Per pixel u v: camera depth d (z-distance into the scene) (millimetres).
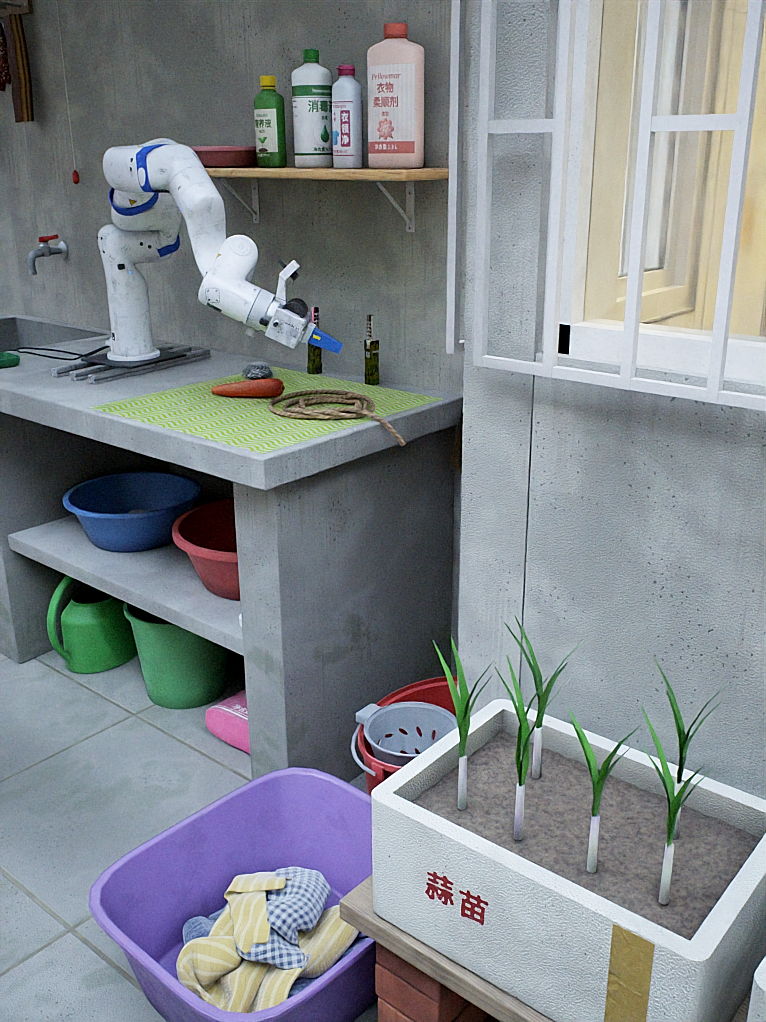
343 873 1815
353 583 2005
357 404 1966
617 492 1318
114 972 1658
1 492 2502
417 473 2089
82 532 2552
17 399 2178
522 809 1220
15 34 2735
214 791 2124
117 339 2353
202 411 1996
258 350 2513
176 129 2490
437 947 1259
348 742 2113
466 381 1432
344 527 1944
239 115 2335
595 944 1084
